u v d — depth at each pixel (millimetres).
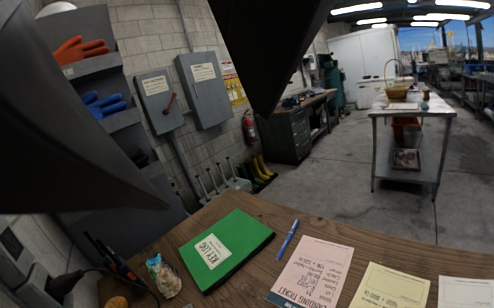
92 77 411
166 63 1683
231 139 2432
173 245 517
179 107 1855
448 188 1180
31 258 142
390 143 1940
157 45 1578
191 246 475
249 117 2653
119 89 505
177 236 557
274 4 51
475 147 1429
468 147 1503
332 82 4141
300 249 399
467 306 114
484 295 103
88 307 257
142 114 1571
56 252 282
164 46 1635
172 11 1617
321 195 1823
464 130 1869
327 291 280
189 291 349
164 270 343
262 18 58
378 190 1585
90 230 447
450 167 1392
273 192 2140
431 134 2168
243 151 2612
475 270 155
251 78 82
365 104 4358
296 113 2384
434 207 1102
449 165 1426
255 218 559
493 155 1134
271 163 2937
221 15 68
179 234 565
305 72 3863
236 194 728
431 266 225
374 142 1378
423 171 1267
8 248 99
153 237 621
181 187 1937
